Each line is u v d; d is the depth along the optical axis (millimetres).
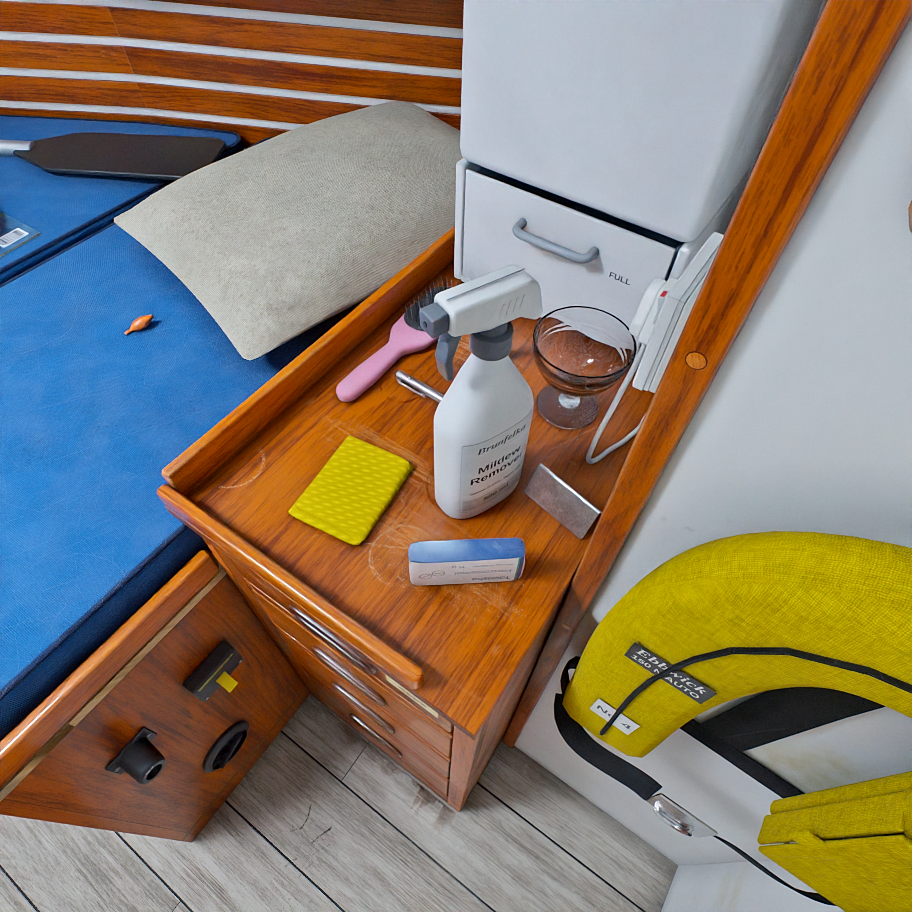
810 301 264
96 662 637
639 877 1079
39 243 992
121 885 1056
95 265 950
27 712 617
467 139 638
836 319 263
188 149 1132
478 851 1097
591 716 581
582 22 497
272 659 1006
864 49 191
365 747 1195
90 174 1080
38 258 987
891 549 282
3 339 844
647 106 512
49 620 618
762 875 785
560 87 544
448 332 397
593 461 630
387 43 1064
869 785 446
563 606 605
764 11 425
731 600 323
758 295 269
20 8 1102
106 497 699
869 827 420
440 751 737
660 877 1080
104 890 1051
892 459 293
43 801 669
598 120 544
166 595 683
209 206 858
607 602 563
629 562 494
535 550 575
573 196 612
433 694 495
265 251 807
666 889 1070
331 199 857
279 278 795
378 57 1085
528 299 417
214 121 1240
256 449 638
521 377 486
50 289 914
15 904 1037
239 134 1248
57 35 1140
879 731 452
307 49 1094
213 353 835
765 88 493
